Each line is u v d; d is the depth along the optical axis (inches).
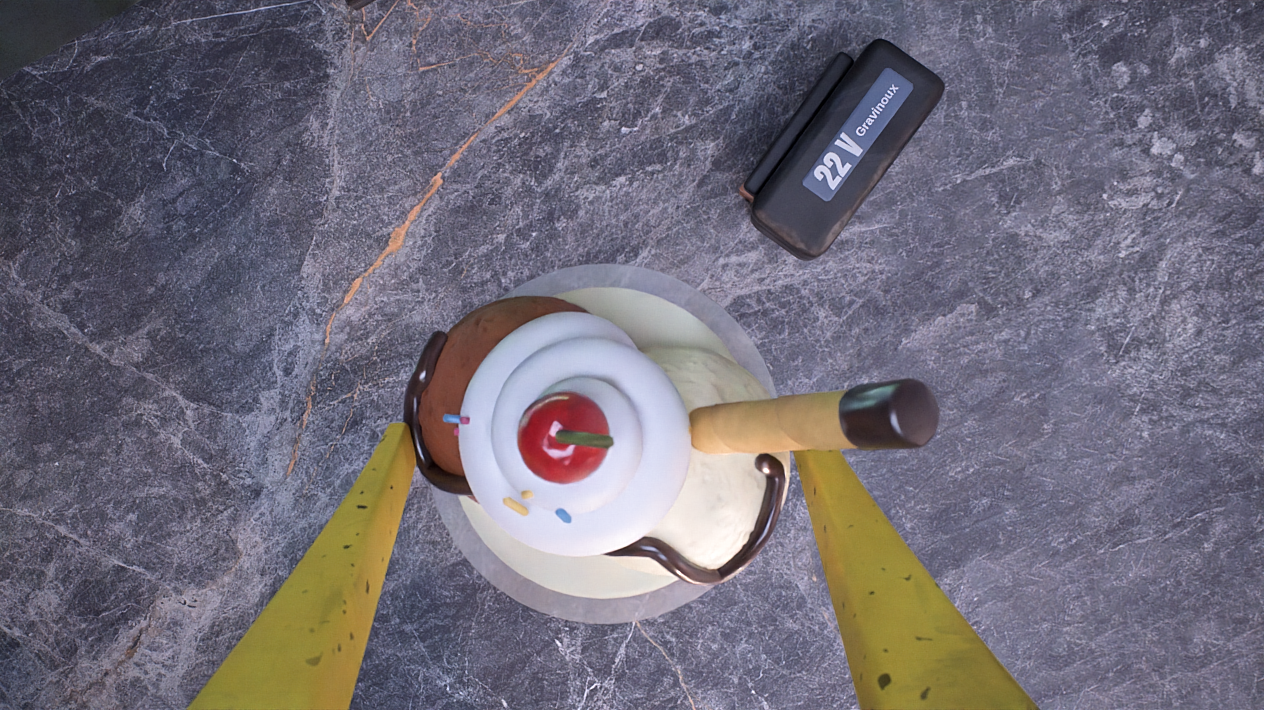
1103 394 21.30
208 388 23.80
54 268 24.05
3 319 24.31
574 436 5.05
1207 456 21.15
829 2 21.36
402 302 23.05
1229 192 20.69
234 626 24.21
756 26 21.59
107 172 23.69
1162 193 20.85
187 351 23.80
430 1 22.42
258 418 23.71
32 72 23.72
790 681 22.63
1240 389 20.96
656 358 7.25
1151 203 20.89
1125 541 21.49
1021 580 21.82
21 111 23.83
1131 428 21.29
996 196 21.25
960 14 21.06
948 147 21.30
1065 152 21.02
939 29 21.13
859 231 21.66
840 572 5.61
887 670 4.88
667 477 6.34
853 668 5.36
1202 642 21.46
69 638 24.77
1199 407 21.09
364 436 23.42
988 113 21.14
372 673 23.86
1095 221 21.05
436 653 23.62
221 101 23.20
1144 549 21.45
